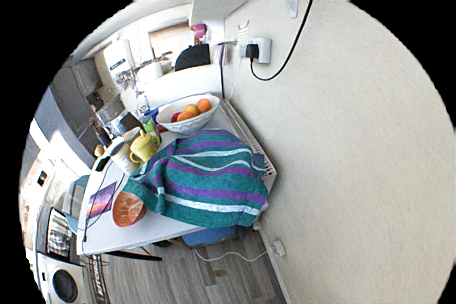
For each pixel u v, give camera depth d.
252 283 0.818
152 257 0.747
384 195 0.112
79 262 0.533
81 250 0.196
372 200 0.137
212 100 0.421
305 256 0.405
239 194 0.255
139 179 0.319
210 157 0.350
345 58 0.067
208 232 0.750
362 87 0.079
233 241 0.970
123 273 0.748
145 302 0.657
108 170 0.371
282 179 0.444
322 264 0.307
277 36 0.136
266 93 0.328
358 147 0.140
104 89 0.842
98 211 0.277
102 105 0.972
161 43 1.182
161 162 0.273
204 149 0.354
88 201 0.296
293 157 0.338
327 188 0.245
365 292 0.136
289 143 0.332
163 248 0.916
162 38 1.040
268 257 0.911
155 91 0.570
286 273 0.651
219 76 0.659
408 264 0.054
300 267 0.460
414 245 0.051
